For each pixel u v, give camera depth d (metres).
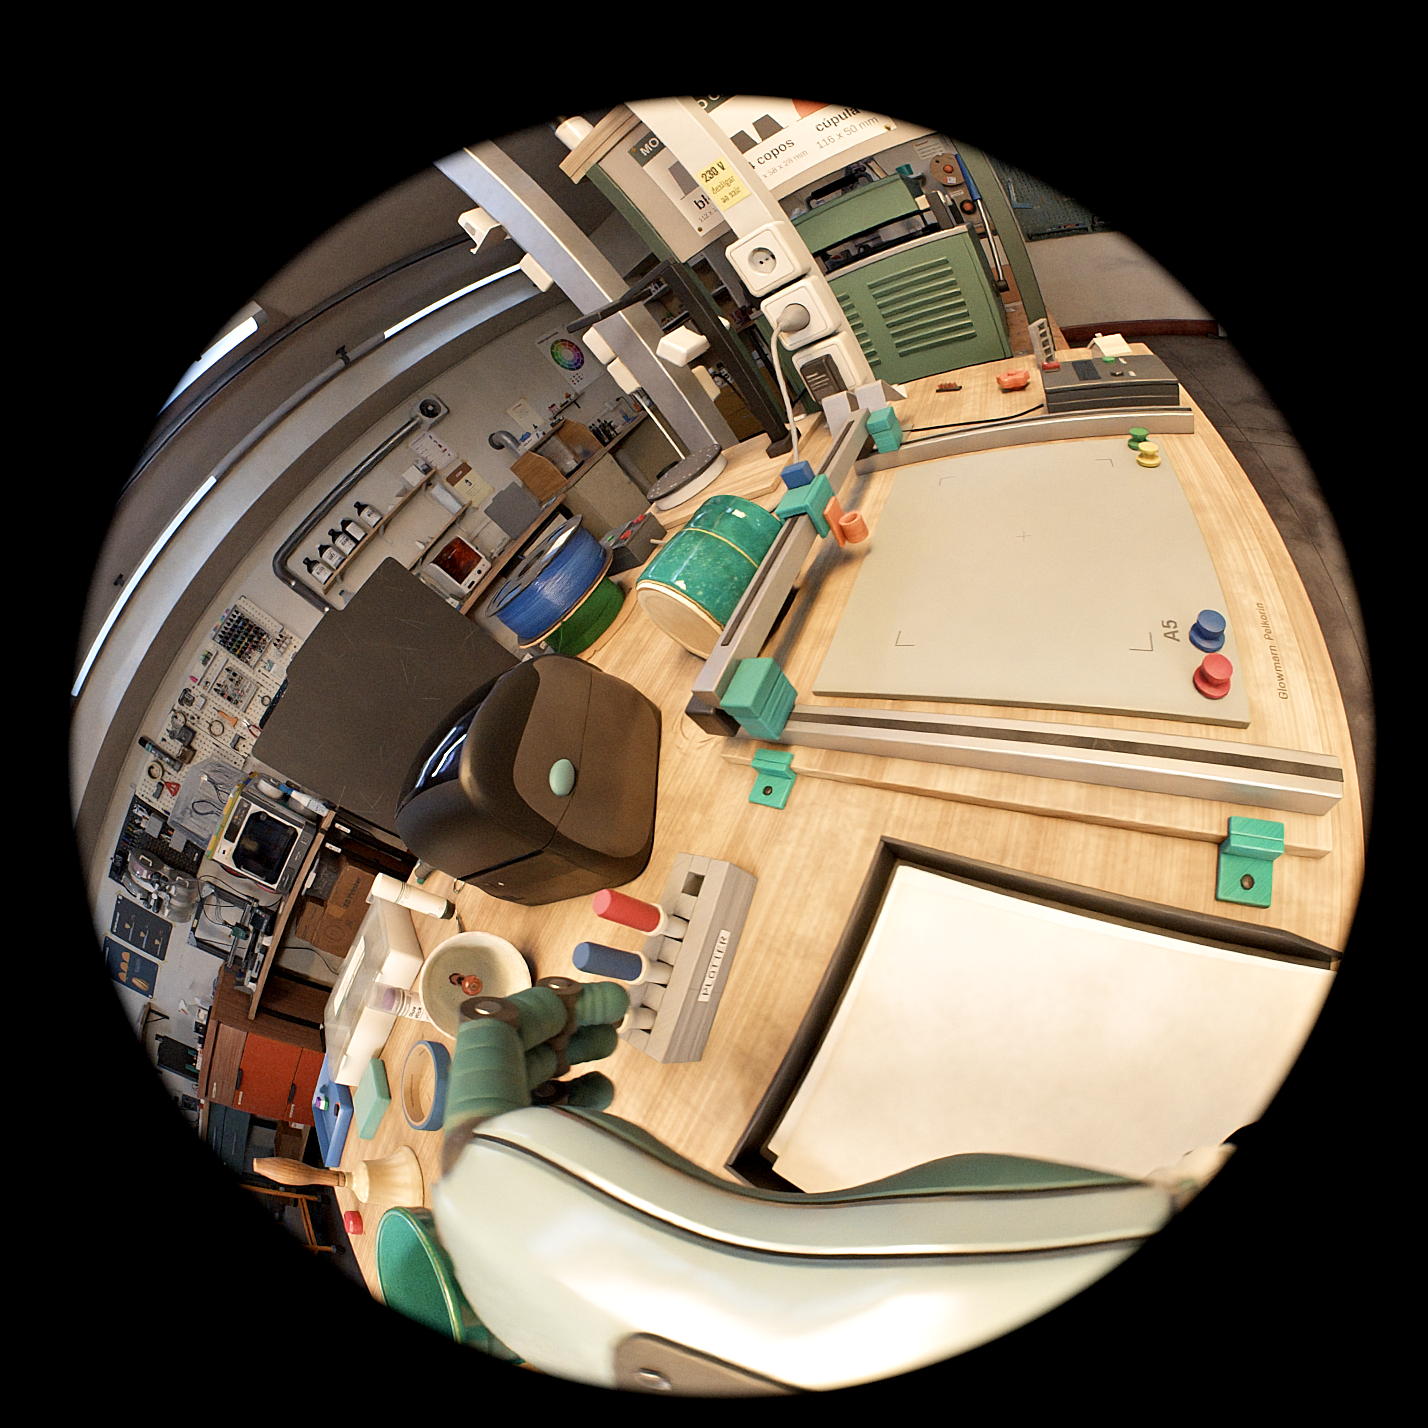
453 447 2.324
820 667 0.299
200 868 1.468
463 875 0.292
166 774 1.302
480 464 2.492
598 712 0.323
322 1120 0.376
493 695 0.265
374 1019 0.376
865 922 0.191
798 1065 0.168
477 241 0.457
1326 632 0.449
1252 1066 0.063
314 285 0.696
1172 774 0.126
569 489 2.494
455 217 0.934
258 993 1.354
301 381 1.180
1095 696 0.172
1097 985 0.120
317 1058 1.474
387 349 1.504
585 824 0.271
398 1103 0.317
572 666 0.329
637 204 0.435
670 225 0.469
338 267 0.712
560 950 0.310
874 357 0.620
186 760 1.365
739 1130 0.174
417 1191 0.232
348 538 1.901
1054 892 0.145
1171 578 0.167
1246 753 0.106
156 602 0.980
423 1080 0.316
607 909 0.181
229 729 1.596
